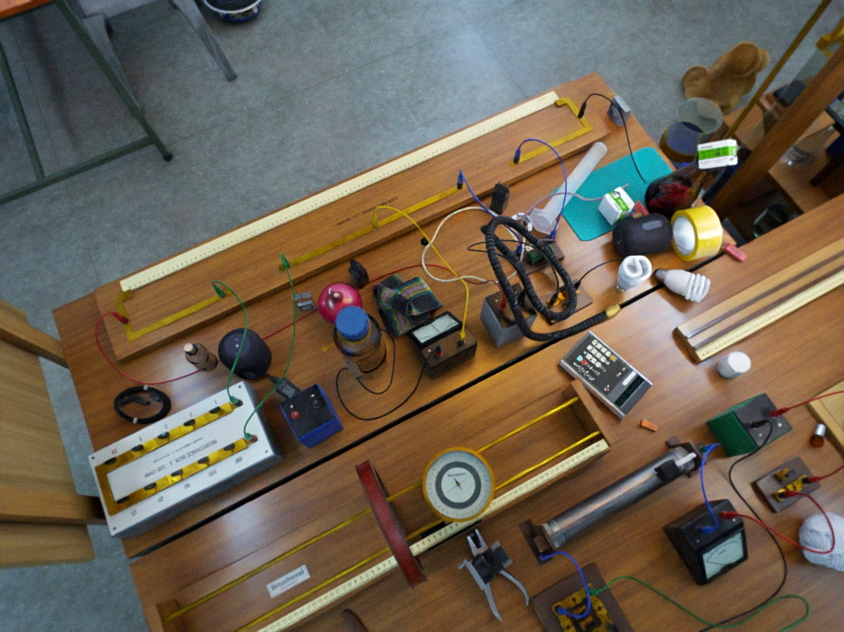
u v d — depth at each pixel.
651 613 0.961
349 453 1.062
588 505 0.967
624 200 1.184
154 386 1.113
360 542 0.981
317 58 2.444
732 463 1.046
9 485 0.833
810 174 1.640
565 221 1.231
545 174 1.275
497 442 0.966
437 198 1.220
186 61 2.448
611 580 0.980
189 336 1.149
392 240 1.221
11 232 2.160
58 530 0.894
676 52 2.429
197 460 0.946
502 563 0.969
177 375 1.120
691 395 1.092
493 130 1.281
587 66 2.408
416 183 1.236
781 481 1.020
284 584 0.959
